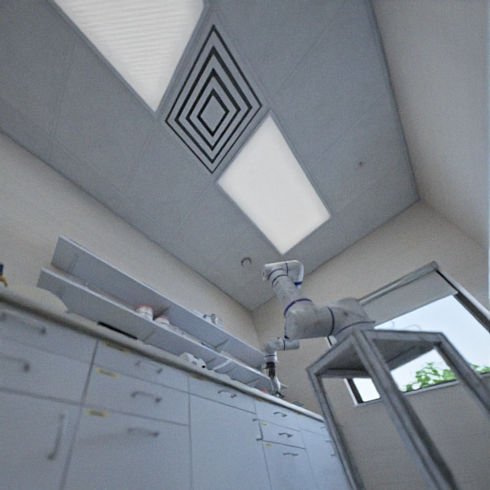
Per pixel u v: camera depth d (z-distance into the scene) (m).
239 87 1.510
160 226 2.296
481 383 0.738
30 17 1.278
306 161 1.859
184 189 2.019
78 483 0.543
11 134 1.693
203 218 2.237
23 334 0.610
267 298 3.190
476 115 1.096
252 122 1.652
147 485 0.650
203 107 1.587
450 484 0.547
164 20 1.287
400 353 0.969
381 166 1.895
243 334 2.901
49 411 0.570
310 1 1.248
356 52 1.396
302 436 1.439
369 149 1.798
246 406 1.168
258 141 1.741
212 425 0.938
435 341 0.827
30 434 0.524
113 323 1.493
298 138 1.736
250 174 1.923
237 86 1.507
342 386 2.119
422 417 1.641
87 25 1.298
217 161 1.841
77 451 0.572
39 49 1.370
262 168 1.888
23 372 0.570
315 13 1.280
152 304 1.777
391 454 1.706
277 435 1.243
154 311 1.847
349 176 1.953
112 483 0.592
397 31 1.214
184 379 0.949
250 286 2.996
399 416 0.663
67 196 1.843
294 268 1.469
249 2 1.248
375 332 0.821
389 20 1.218
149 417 0.756
